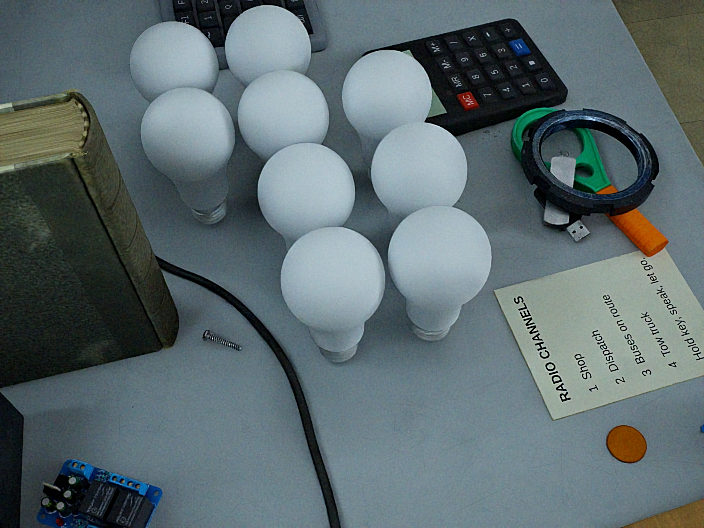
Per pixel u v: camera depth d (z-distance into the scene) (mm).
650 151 596
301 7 698
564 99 649
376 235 587
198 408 517
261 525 476
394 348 537
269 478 491
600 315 546
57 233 415
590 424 505
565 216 578
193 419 513
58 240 420
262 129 504
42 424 513
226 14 688
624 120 643
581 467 490
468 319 548
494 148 630
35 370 520
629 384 518
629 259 570
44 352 505
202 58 538
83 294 465
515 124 626
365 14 718
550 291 557
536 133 601
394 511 478
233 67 552
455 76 647
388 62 514
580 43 692
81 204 402
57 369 526
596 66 676
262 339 543
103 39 707
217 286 559
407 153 475
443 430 505
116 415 515
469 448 498
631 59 680
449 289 443
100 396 523
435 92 639
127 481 478
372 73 512
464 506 479
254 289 564
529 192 606
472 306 553
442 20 711
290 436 505
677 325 540
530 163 585
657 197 601
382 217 596
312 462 496
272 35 535
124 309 488
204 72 541
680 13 1800
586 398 513
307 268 434
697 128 1614
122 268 455
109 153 404
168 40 530
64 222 409
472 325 545
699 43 1746
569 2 721
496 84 647
